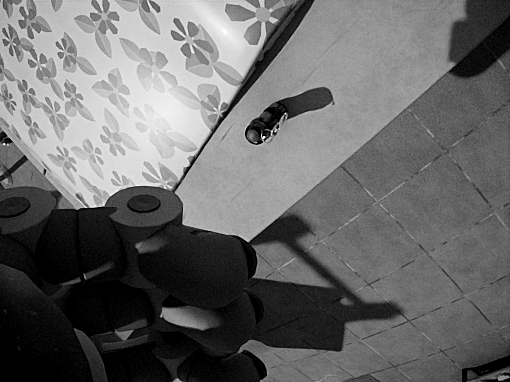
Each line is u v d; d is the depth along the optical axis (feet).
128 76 1.066
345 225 3.991
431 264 3.785
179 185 1.261
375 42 0.749
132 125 1.174
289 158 1.019
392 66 0.763
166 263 0.281
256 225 1.217
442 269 3.759
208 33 0.820
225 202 1.216
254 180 1.114
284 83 0.898
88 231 0.278
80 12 0.996
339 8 0.737
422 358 4.743
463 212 3.284
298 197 1.082
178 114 1.072
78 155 1.393
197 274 0.271
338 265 4.365
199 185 1.221
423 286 4.002
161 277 0.285
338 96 0.860
